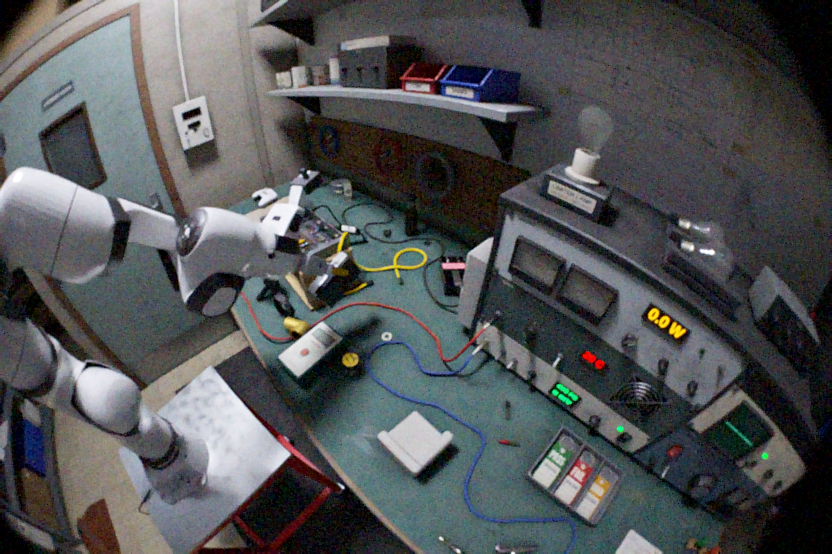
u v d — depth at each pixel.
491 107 0.444
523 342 0.538
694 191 0.356
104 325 1.024
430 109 0.808
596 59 0.386
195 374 1.490
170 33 0.649
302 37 0.961
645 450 0.361
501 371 0.620
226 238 0.333
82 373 0.253
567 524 0.337
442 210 0.973
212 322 1.595
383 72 0.615
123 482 0.834
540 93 0.538
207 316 0.386
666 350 0.292
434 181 0.867
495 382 0.600
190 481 0.433
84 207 0.172
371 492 0.432
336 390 0.597
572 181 0.371
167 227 0.353
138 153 0.861
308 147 1.508
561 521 0.345
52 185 0.128
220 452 0.527
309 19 0.913
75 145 1.180
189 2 0.603
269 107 1.220
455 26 0.576
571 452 0.446
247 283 0.859
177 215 0.382
